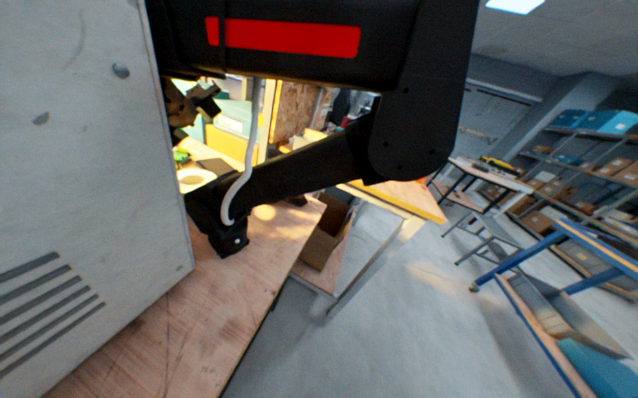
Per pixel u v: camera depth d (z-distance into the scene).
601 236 0.922
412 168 0.120
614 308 1.837
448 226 2.318
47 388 0.135
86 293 0.131
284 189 0.178
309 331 0.853
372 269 0.652
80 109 0.089
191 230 0.302
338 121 4.263
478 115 4.378
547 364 1.078
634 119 2.621
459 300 1.301
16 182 0.082
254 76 0.158
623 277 2.028
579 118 3.095
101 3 0.081
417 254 1.616
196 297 0.223
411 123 0.106
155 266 0.179
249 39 0.122
